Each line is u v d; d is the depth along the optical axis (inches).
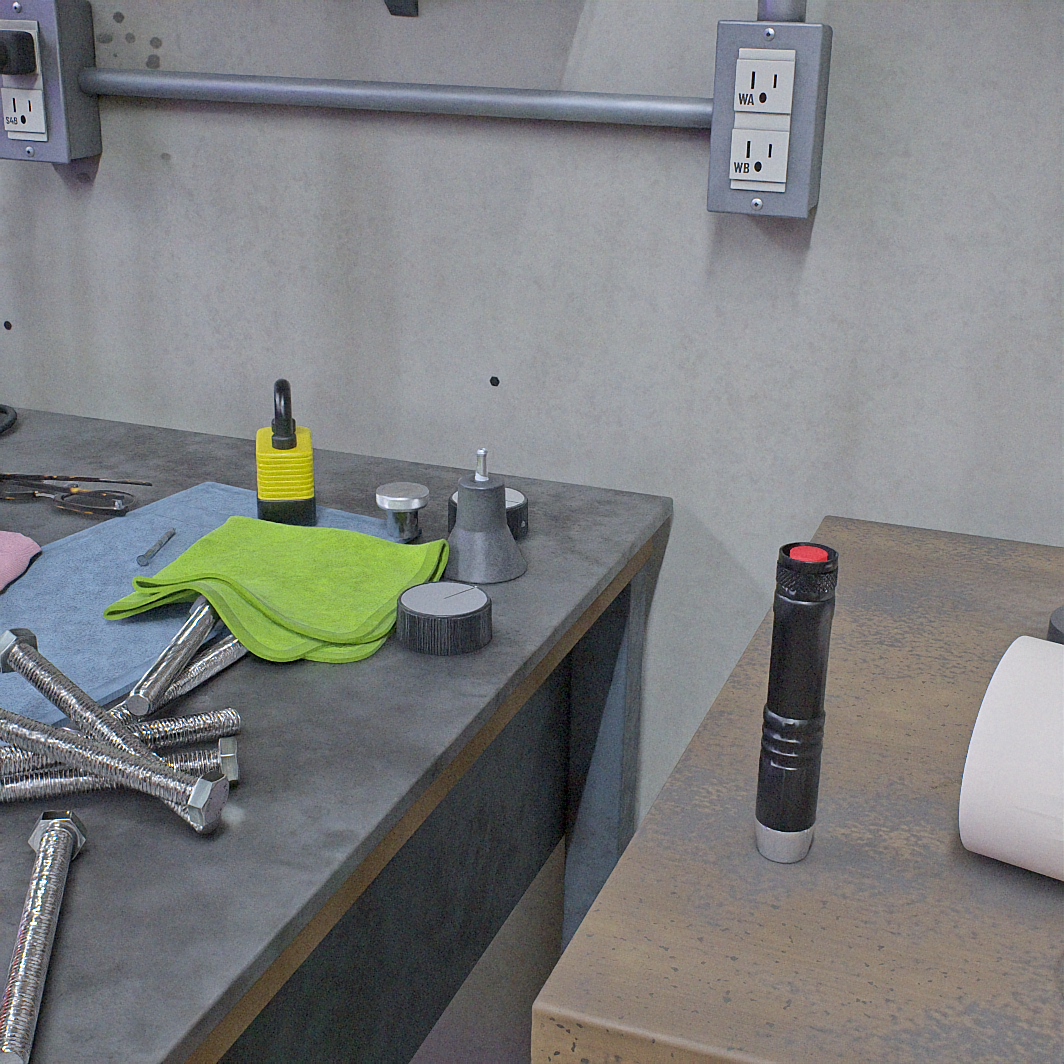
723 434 40.15
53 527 37.66
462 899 35.48
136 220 44.38
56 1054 19.66
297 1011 27.92
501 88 38.58
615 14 37.66
